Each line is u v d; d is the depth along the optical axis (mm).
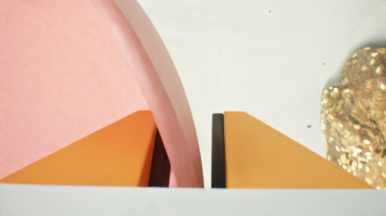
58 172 80
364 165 400
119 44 77
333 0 385
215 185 89
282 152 88
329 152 429
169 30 426
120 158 86
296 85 421
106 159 85
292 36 404
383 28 385
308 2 390
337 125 401
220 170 93
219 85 437
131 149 89
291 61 413
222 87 437
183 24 421
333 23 392
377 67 380
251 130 98
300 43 405
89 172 81
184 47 429
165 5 417
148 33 88
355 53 398
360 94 386
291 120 435
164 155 96
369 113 384
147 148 90
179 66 437
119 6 79
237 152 88
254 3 400
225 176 91
